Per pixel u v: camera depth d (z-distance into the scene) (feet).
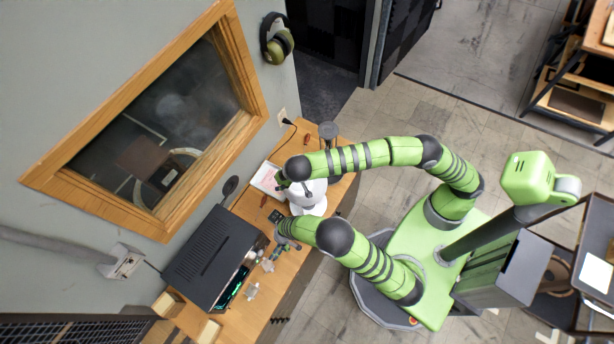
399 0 7.137
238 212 4.958
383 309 6.012
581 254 4.604
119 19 2.208
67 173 2.436
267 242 4.518
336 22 8.629
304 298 6.989
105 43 2.200
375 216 7.773
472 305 3.641
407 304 3.117
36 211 2.320
